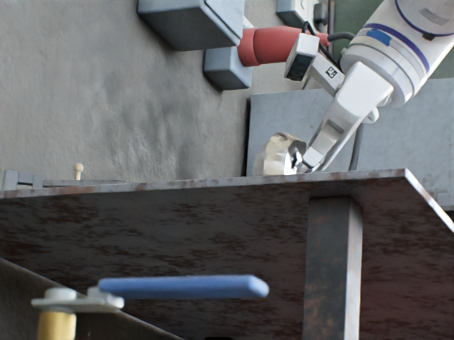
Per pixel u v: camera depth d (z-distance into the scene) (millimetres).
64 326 619
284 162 1402
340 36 2276
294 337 2045
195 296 606
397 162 2336
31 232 1484
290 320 1905
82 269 1659
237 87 2372
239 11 2160
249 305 1815
